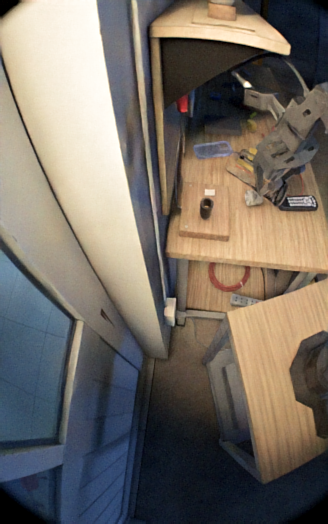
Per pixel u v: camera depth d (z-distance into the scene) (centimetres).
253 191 78.5
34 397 124.1
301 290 67.9
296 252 73.0
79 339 45.9
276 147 32.6
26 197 26.1
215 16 28.5
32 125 23.3
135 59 25.0
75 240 41.4
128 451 98.4
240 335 63.4
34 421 116.5
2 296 155.5
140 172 36.9
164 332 102.8
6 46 14.2
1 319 147.3
